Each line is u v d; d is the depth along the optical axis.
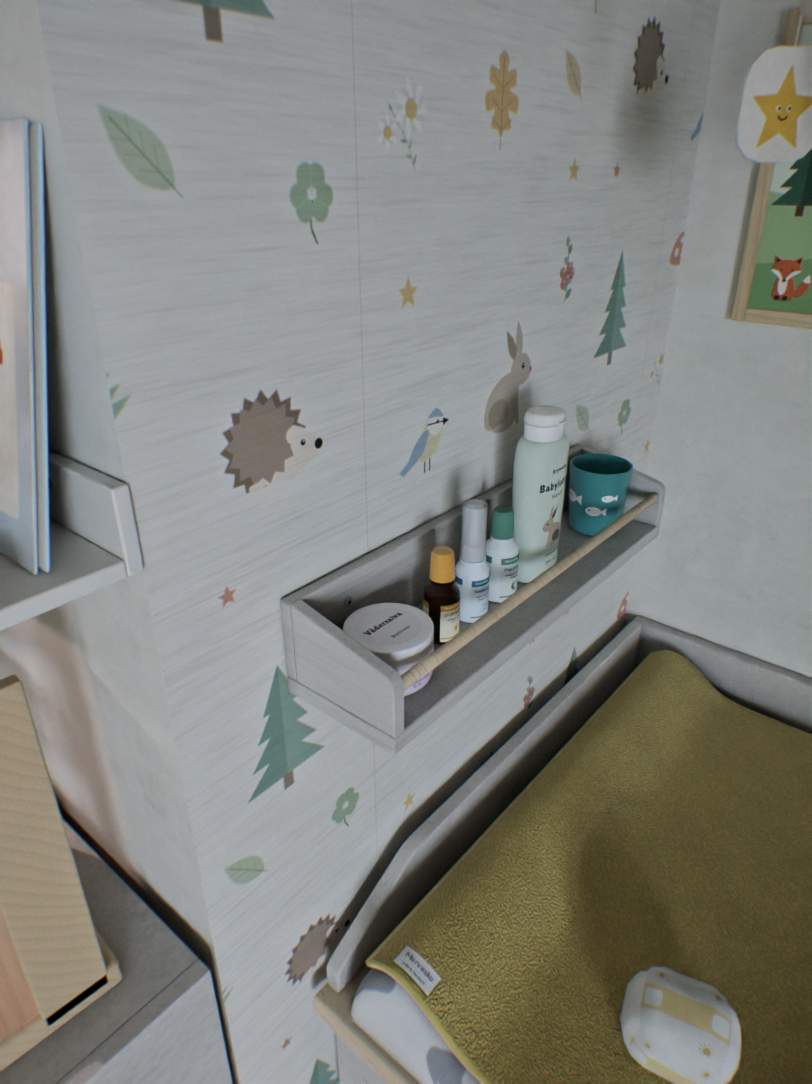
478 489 0.720
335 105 0.456
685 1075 0.583
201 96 0.388
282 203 0.447
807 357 0.884
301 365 0.496
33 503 0.397
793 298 0.863
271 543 0.523
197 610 0.488
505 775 0.887
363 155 0.485
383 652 0.527
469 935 0.690
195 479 0.456
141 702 0.522
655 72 0.752
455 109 0.540
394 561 0.622
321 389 0.517
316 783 0.652
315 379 0.510
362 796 0.718
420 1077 0.642
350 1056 0.740
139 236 0.384
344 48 0.449
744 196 0.868
